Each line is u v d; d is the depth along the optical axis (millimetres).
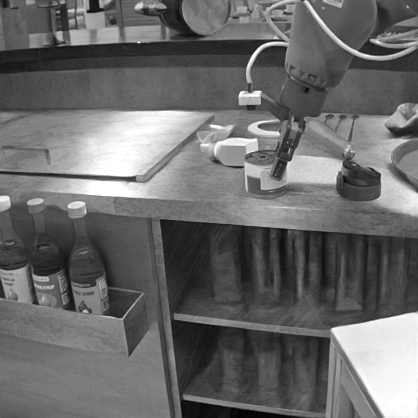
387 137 1363
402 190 1071
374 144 1321
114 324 1141
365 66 1506
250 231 1611
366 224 1002
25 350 1408
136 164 1244
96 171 1221
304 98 986
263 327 1216
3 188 1211
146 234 1167
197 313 1265
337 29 908
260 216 1057
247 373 1412
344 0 882
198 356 1447
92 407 1413
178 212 1104
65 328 1187
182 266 1304
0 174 1289
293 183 1124
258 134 1404
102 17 10442
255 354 1479
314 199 1058
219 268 1437
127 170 1214
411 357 640
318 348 1481
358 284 1325
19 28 5618
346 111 1568
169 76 1682
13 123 1673
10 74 1838
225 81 1639
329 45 926
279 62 1573
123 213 1141
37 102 1846
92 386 1382
